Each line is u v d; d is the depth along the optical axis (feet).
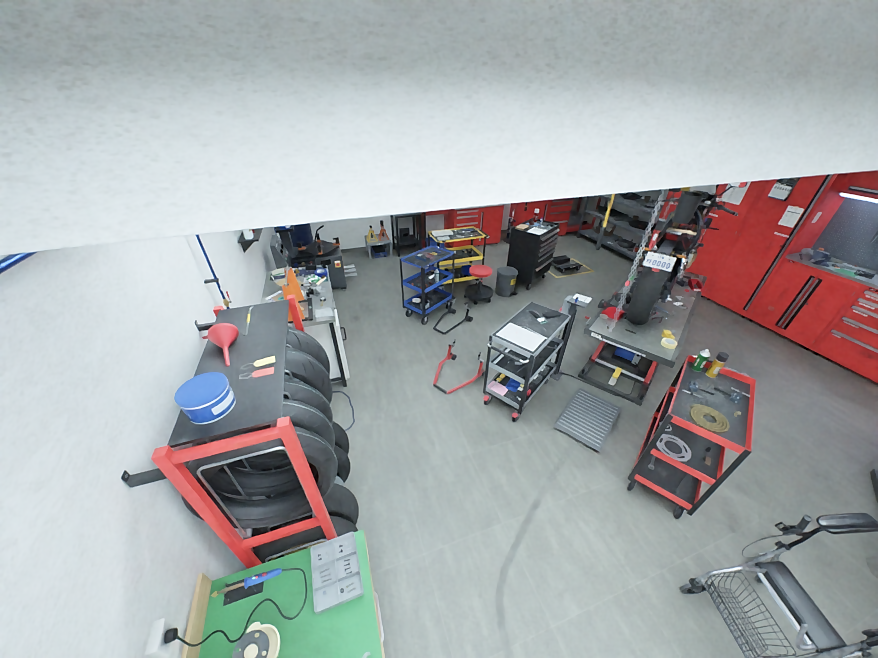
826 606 6.347
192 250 6.121
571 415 10.140
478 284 15.809
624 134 2.136
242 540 4.695
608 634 6.062
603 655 5.828
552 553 7.175
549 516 7.818
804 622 4.644
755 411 10.410
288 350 5.394
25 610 2.209
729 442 6.101
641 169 2.331
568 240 23.016
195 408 3.493
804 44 2.197
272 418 3.717
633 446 9.386
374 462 8.999
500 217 21.330
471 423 10.077
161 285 4.807
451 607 6.409
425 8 1.469
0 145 1.273
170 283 5.080
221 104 1.425
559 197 2.240
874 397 10.863
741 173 2.673
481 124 1.819
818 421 10.065
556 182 2.169
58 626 2.404
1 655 2.018
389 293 16.792
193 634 3.795
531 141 1.963
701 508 7.942
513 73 1.729
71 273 3.189
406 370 12.045
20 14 1.119
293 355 5.364
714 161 2.509
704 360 7.678
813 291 12.432
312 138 1.602
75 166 1.379
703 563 6.989
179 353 4.949
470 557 7.119
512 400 9.983
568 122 1.971
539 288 17.210
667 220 12.102
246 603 4.212
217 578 4.753
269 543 5.454
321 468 4.551
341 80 1.514
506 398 9.846
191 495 3.738
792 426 9.919
